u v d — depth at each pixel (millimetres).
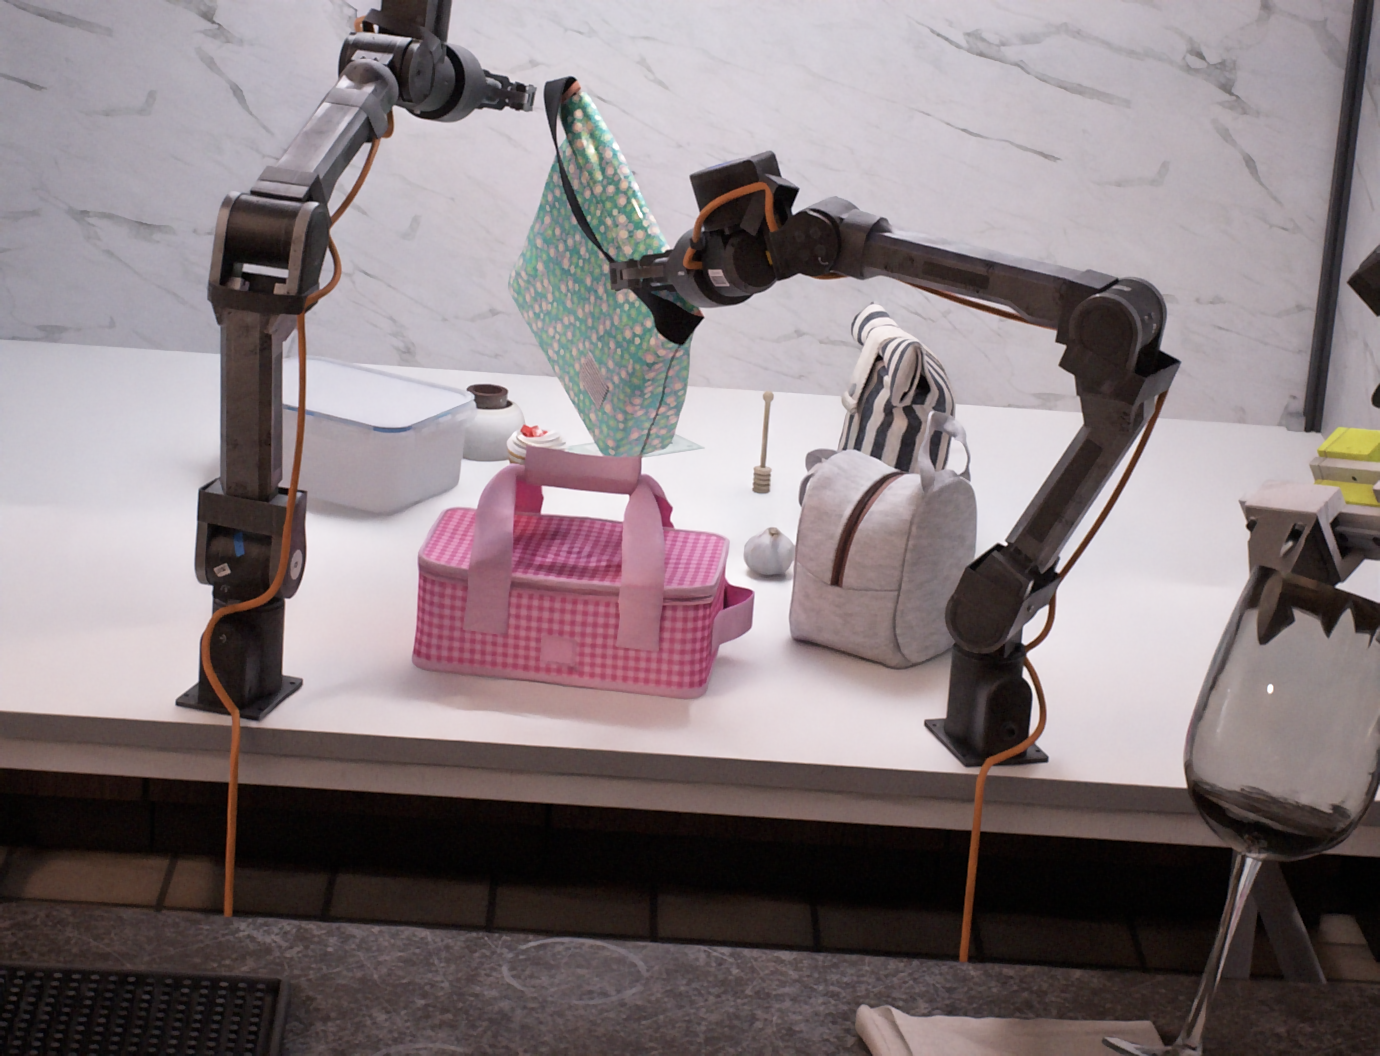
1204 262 4103
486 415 3797
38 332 4115
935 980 1920
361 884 4441
